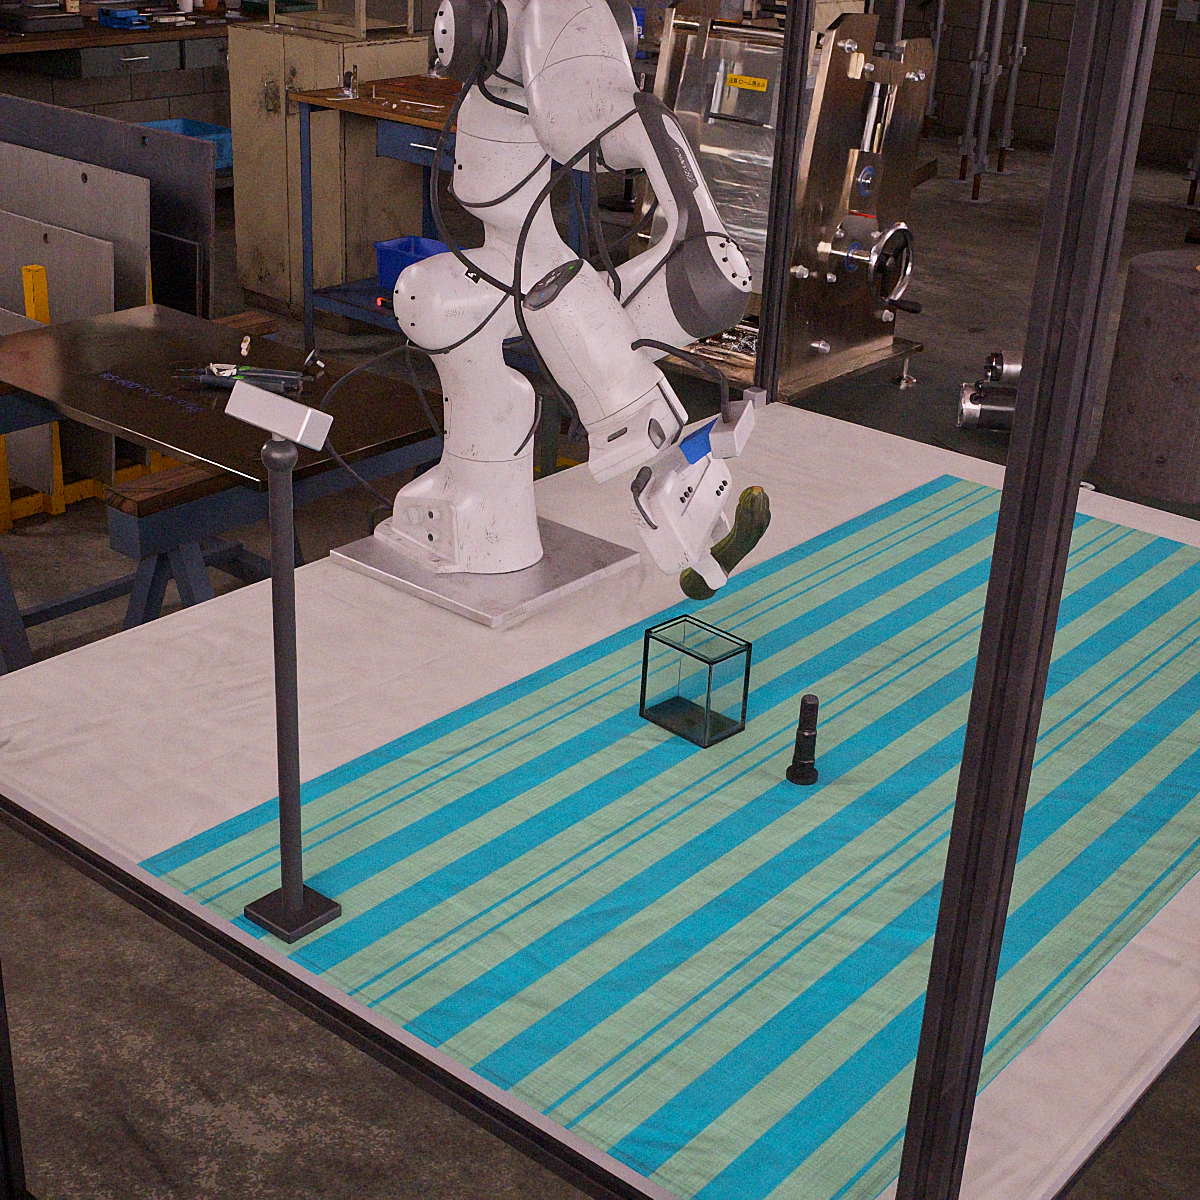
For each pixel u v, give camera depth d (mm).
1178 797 1782
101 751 1767
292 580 1389
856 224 3503
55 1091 2569
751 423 1649
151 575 3191
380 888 1569
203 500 3131
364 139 5943
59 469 4505
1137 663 2063
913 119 3579
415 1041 1392
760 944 1518
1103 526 2460
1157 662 2068
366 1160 2470
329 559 2232
